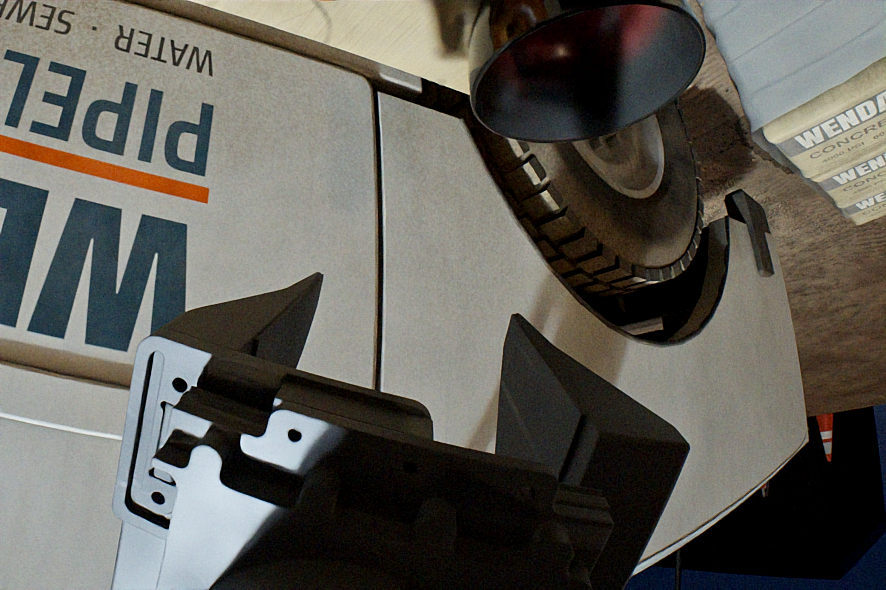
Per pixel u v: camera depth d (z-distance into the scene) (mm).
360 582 64
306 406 85
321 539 71
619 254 725
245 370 96
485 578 59
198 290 522
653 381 616
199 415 88
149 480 103
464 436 515
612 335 635
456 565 61
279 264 557
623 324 1344
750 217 890
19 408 424
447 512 65
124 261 518
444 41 321
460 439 513
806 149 615
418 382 535
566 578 53
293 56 696
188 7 700
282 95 661
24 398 429
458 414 527
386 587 62
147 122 595
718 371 664
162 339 104
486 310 600
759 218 927
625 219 749
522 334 127
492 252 644
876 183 642
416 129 704
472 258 631
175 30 664
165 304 507
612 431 71
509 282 629
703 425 601
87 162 555
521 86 276
